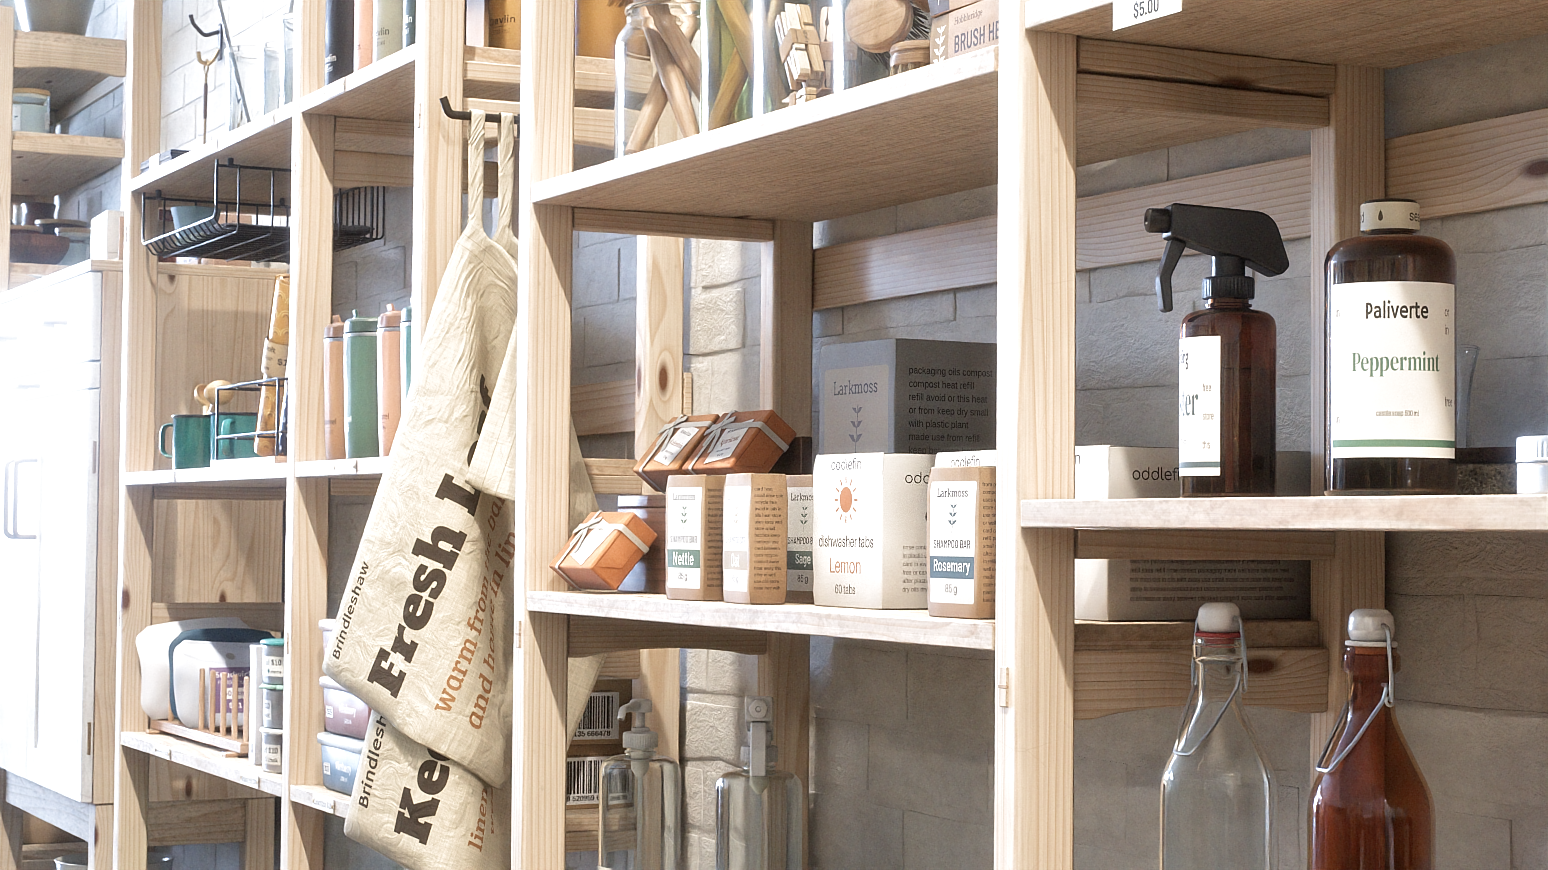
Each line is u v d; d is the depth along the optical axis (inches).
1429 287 58.62
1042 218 66.97
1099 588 69.50
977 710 91.29
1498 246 68.79
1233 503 58.54
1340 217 71.33
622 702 113.05
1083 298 86.09
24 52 194.50
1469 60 69.95
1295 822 75.68
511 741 106.23
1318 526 55.89
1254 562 71.64
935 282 93.78
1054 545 66.84
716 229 100.11
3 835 185.95
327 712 119.60
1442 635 70.32
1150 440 82.50
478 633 104.60
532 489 96.37
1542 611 67.05
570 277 97.35
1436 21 65.30
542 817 96.16
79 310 162.06
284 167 141.82
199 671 143.70
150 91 153.51
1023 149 66.86
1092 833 84.98
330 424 120.49
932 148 81.82
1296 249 76.24
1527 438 52.21
